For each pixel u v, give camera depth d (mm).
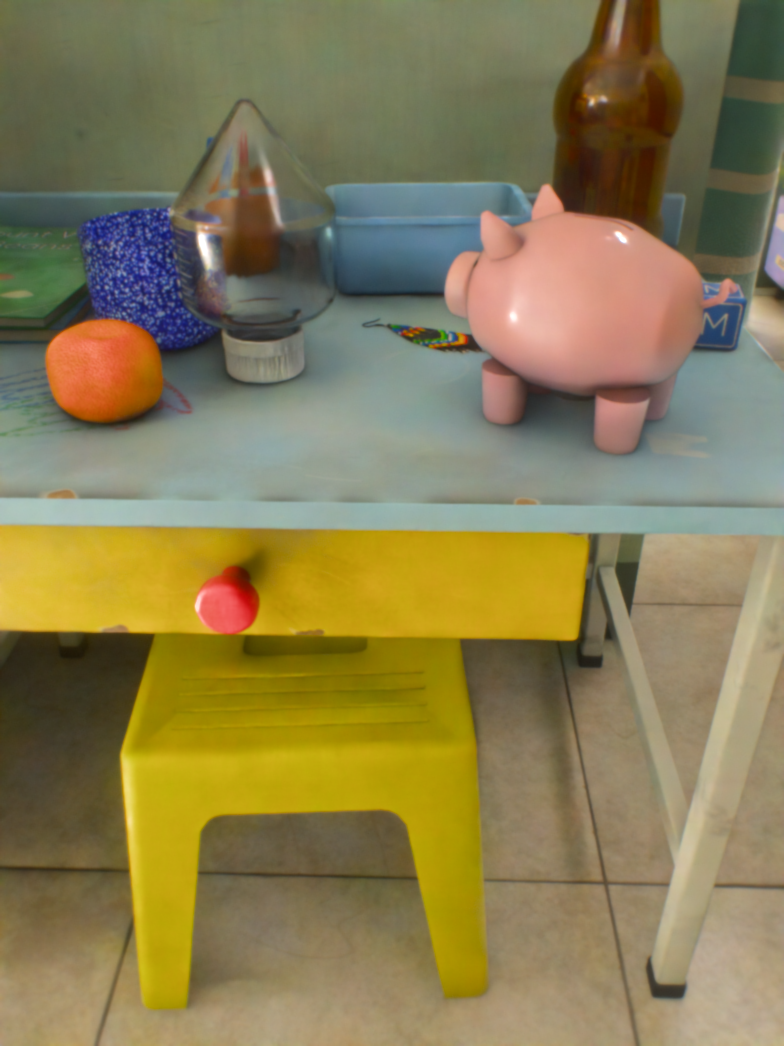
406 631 497
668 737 926
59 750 915
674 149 771
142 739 588
